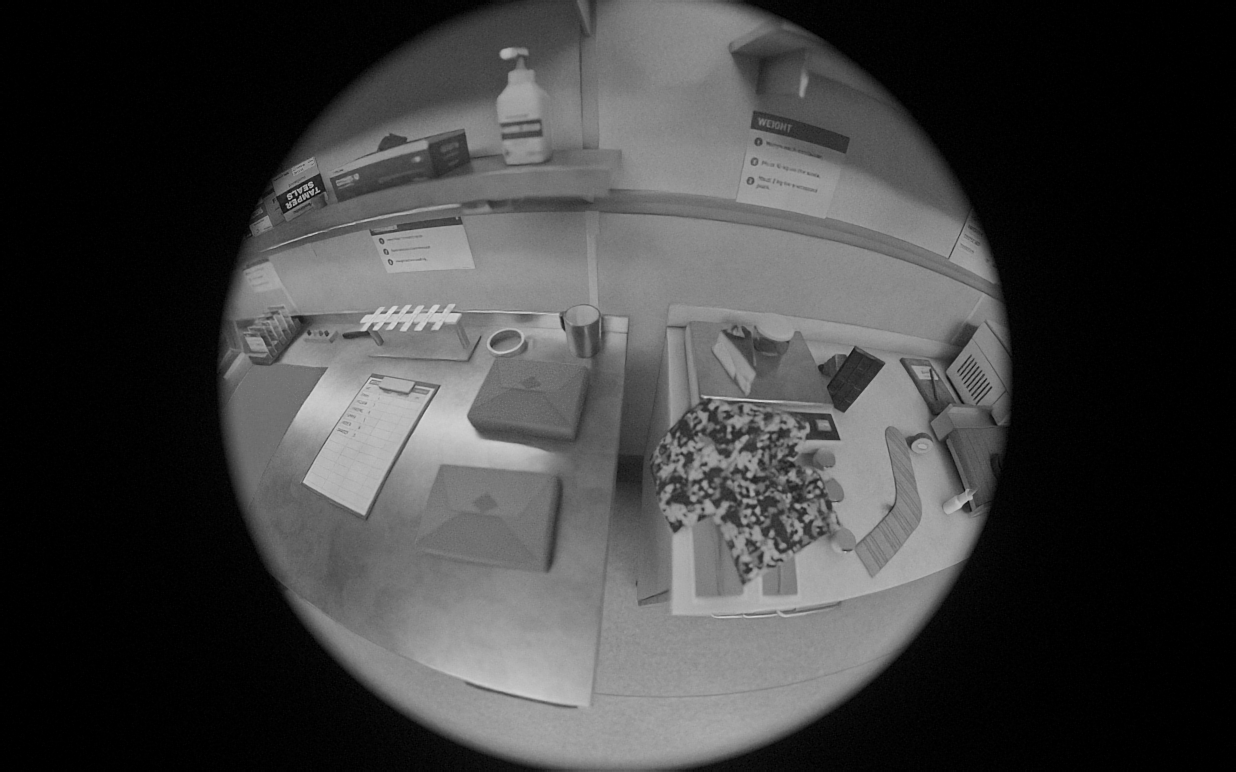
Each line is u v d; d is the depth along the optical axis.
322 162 0.472
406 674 0.765
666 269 0.689
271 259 0.671
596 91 0.417
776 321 0.604
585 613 0.359
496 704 0.751
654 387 1.013
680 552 0.434
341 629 0.818
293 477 0.448
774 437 0.491
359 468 0.479
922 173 0.396
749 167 0.491
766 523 0.451
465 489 0.433
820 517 0.436
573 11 0.304
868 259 0.585
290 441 0.503
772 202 0.534
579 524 0.446
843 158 0.433
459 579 0.378
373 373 0.646
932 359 0.745
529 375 0.590
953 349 0.705
